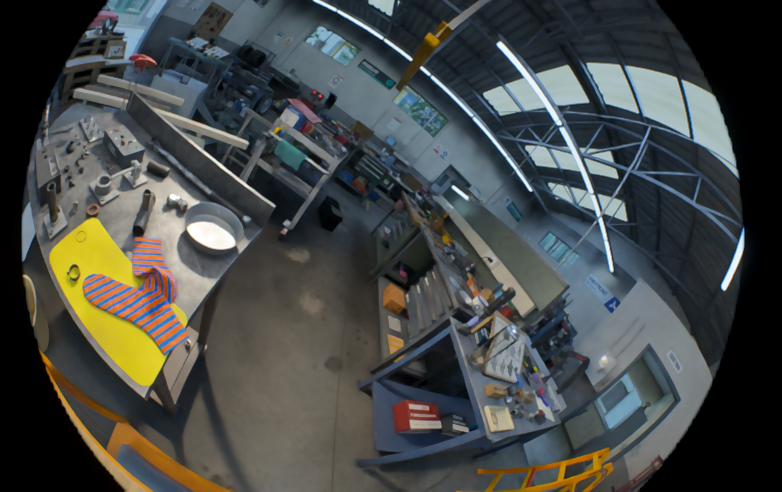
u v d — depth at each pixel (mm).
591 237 5021
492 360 921
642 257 3109
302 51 5155
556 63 2254
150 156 373
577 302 4526
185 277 307
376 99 6073
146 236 274
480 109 5599
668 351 688
